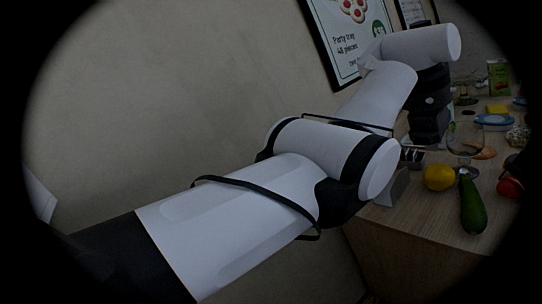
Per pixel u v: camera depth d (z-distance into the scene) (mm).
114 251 103
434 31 257
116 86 293
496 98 809
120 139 306
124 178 315
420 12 913
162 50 323
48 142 248
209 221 132
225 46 386
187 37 343
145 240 112
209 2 353
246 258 138
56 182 259
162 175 350
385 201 536
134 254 105
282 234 159
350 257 790
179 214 134
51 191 255
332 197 179
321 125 229
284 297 587
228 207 143
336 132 211
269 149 246
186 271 111
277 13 444
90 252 87
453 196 474
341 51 567
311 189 180
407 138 771
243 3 393
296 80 502
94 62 269
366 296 990
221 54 384
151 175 340
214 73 381
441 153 633
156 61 320
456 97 951
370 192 193
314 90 544
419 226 438
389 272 634
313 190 181
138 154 324
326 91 572
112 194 307
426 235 412
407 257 504
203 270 117
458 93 984
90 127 280
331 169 196
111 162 302
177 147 360
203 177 174
